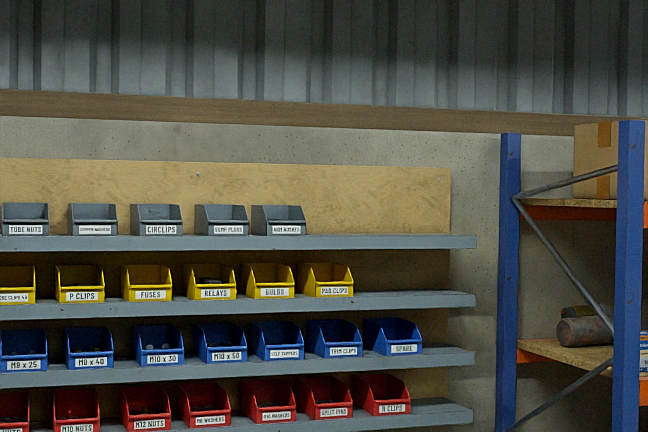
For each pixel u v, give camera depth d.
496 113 2.765
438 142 2.572
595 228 2.737
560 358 2.404
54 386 2.250
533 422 2.692
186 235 2.259
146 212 2.296
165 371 2.155
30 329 2.220
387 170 2.503
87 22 2.466
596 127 2.403
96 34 2.494
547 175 2.682
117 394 2.298
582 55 2.939
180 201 2.332
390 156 2.528
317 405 2.282
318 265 2.440
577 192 2.474
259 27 2.627
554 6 2.925
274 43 2.626
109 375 2.116
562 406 2.721
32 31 2.444
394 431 2.557
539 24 2.888
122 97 2.424
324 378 2.455
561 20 2.939
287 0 2.634
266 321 2.401
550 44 2.902
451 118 2.719
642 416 2.809
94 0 2.483
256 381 2.397
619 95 3.007
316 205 2.444
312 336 2.385
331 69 2.683
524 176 2.659
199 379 2.361
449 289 2.532
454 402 2.507
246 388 2.332
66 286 2.242
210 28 2.568
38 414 2.241
